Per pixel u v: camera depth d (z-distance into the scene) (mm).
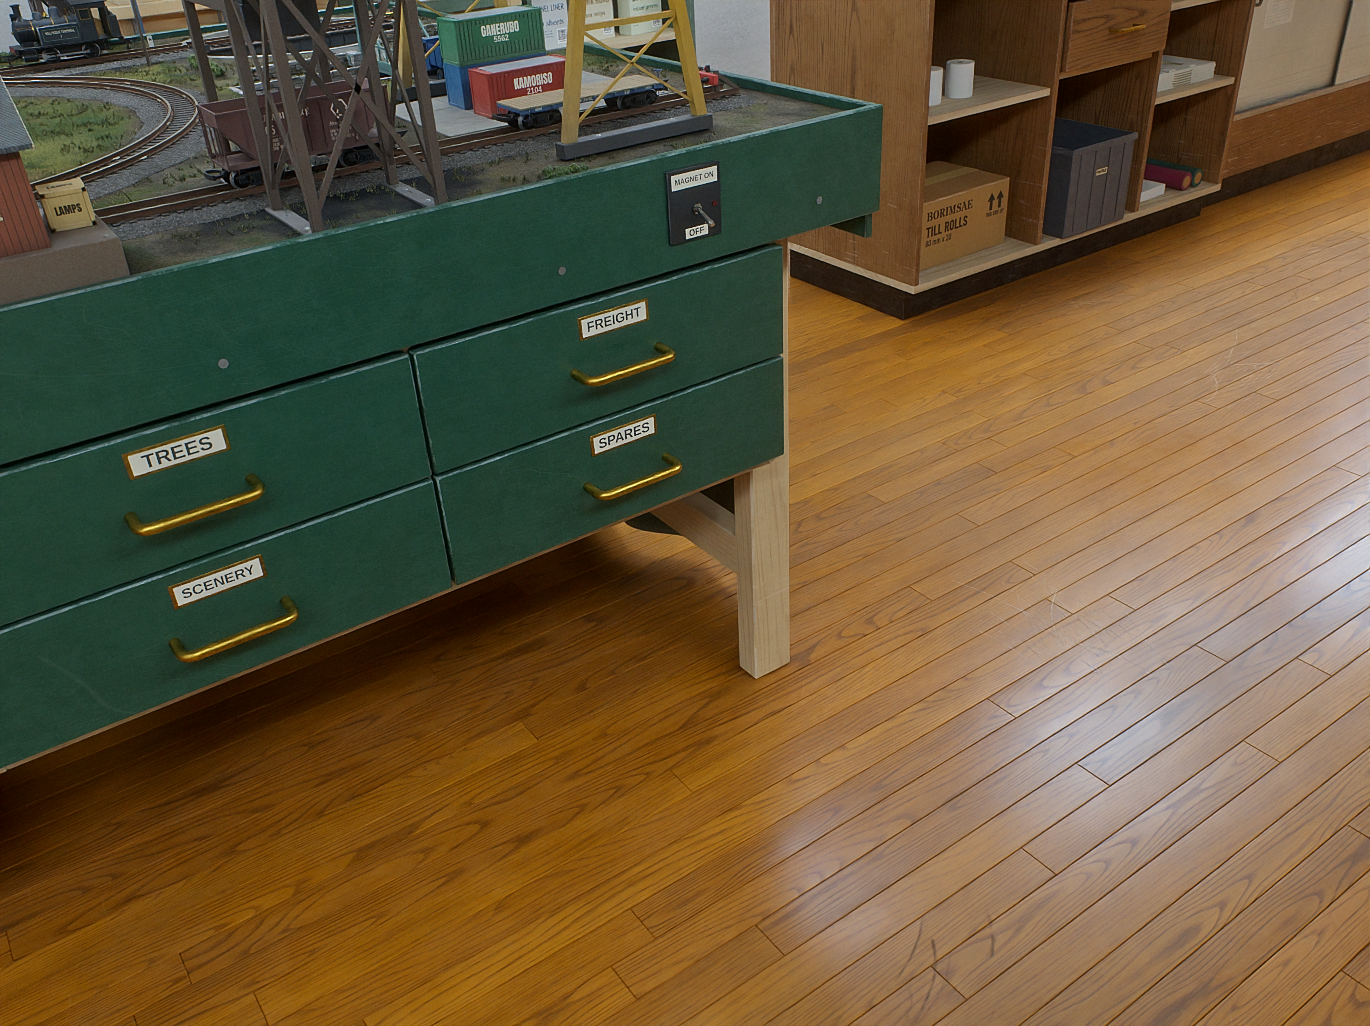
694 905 1455
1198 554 2053
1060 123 3360
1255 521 2133
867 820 1561
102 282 963
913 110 2735
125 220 1130
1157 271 3241
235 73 1842
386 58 1766
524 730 1751
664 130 1318
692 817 1582
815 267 3255
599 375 1247
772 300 1392
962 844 1517
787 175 1325
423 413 1184
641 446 1365
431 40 1674
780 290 1393
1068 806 1563
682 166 1238
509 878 1508
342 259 1065
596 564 2127
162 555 1082
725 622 1956
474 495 1257
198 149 1402
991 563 2063
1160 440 2413
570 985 1365
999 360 2792
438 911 1468
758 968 1372
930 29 2622
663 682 1830
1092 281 3202
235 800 1656
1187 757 1629
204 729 1792
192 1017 1356
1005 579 2019
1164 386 2626
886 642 1886
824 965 1370
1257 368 2680
